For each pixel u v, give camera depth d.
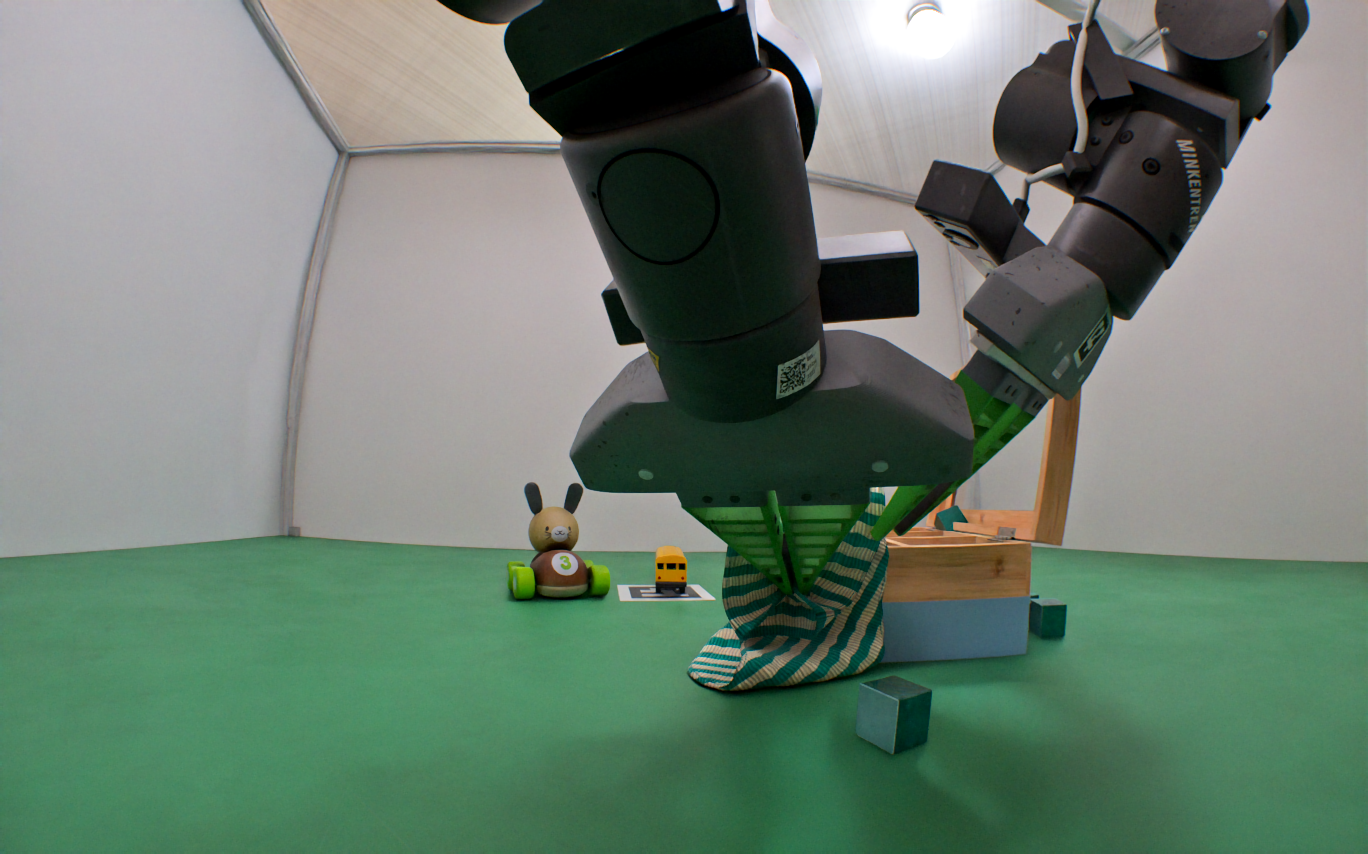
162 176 0.433
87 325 0.358
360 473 0.870
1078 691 0.191
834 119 1.932
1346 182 0.274
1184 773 0.104
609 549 0.934
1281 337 0.404
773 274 0.113
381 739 0.159
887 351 0.155
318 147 0.811
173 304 0.504
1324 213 0.315
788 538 0.224
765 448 0.168
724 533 0.230
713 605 0.458
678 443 0.174
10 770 0.060
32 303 0.275
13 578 0.208
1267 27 0.089
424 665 0.249
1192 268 0.536
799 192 0.107
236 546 0.598
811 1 1.331
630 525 0.945
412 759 0.149
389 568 0.572
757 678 0.235
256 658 0.212
